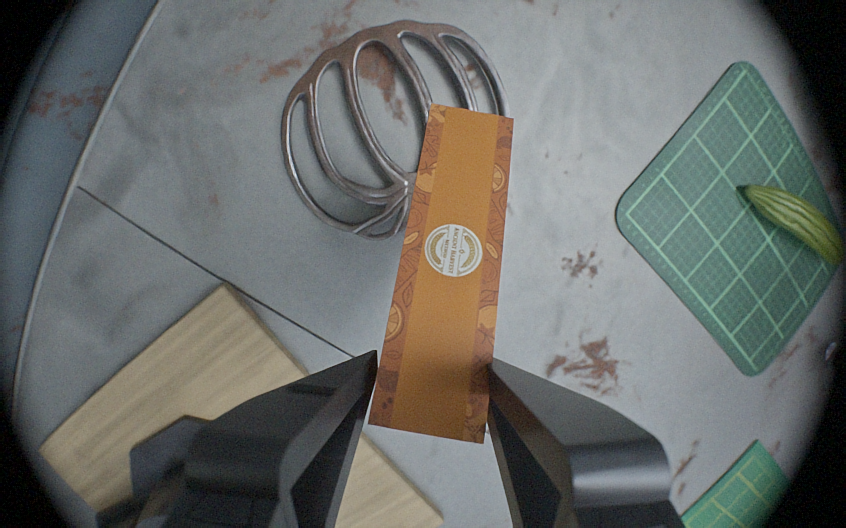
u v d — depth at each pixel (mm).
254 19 290
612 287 360
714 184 339
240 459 65
